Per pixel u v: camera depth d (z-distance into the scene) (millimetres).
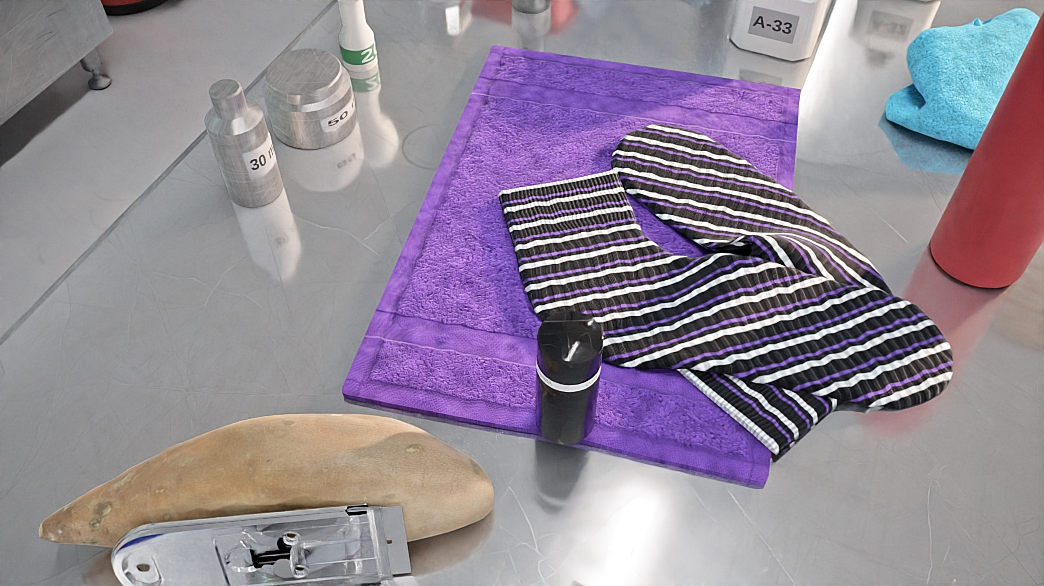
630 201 553
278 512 378
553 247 523
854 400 461
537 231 531
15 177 1729
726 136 592
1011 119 444
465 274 516
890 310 493
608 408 459
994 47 604
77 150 1778
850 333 483
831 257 515
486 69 636
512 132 594
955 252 507
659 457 441
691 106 611
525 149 583
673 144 579
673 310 492
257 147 525
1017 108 438
